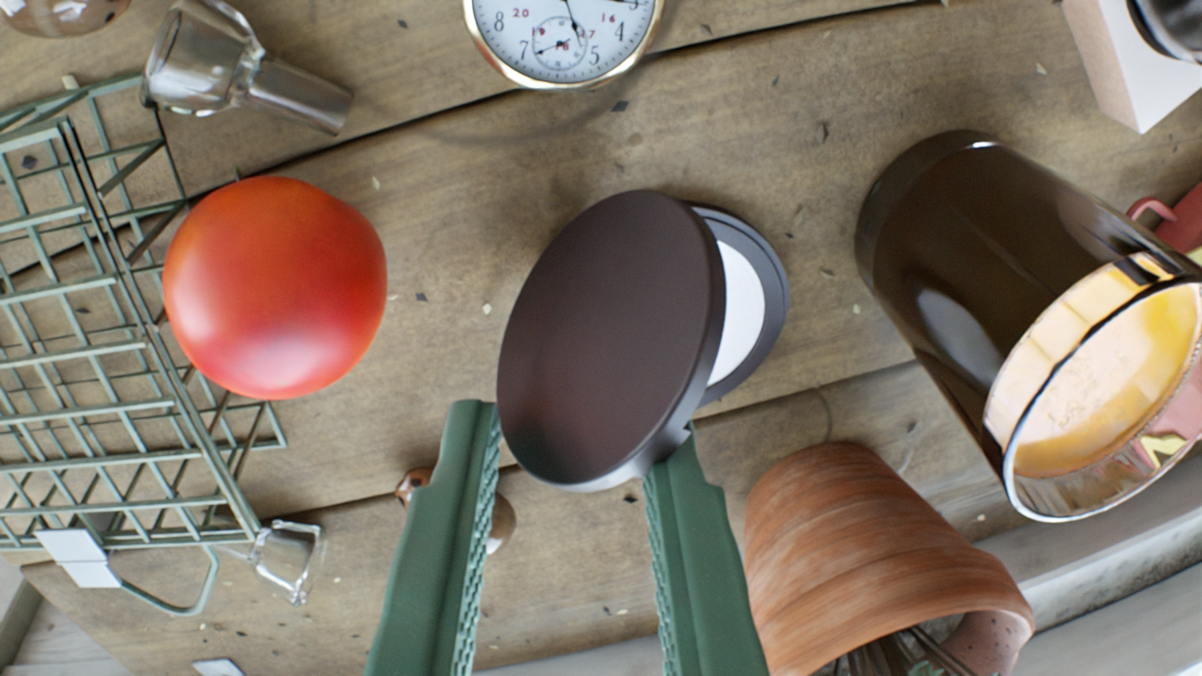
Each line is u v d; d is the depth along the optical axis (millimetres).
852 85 183
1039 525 315
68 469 224
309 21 159
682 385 142
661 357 149
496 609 297
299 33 160
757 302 214
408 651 105
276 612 288
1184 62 163
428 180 187
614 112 182
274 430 225
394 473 245
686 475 145
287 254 145
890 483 231
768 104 184
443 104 176
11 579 465
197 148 172
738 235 198
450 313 211
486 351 220
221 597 279
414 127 179
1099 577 301
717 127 187
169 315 150
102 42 152
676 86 179
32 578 266
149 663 309
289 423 228
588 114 181
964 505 295
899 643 202
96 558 190
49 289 141
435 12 162
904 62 180
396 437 236
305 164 181
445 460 150
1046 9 172
